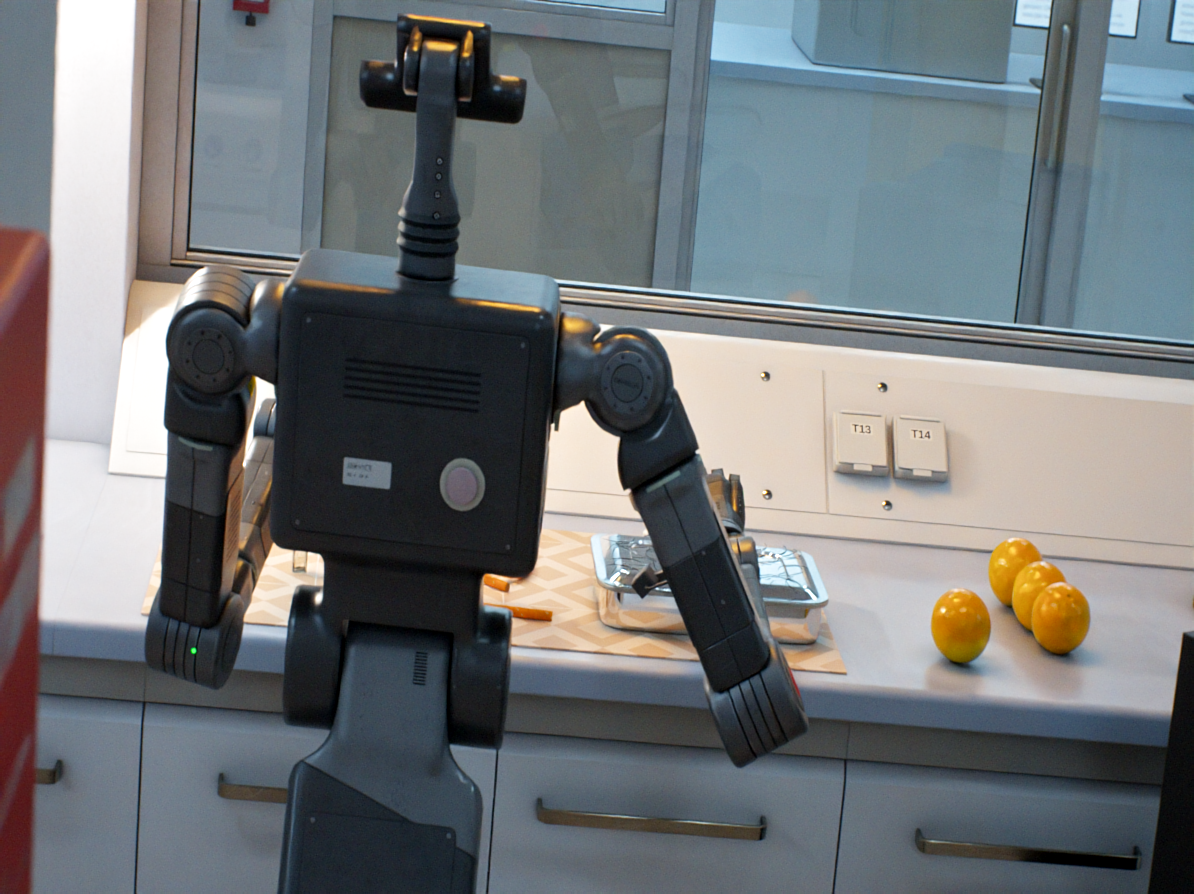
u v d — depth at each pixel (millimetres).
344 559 2750
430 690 2779
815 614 3373
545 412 2707
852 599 3573
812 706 3276
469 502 2711
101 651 3205
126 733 3267
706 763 3326
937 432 3875
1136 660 3472
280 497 2728
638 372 2747
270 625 3249
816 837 3353
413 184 2717
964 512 3846
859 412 3875
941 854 3333
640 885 3354
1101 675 3406
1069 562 3824
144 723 3266
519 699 3296
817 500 3827
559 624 3354
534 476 2716
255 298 2768
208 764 3283
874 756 3342
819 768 3340
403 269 2741
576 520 3757
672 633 3365
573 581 3509
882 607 3556
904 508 3838
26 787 1126
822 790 3340
